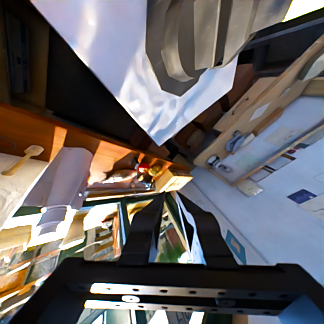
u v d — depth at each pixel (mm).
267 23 113
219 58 173
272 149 867
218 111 1003
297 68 518
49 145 221
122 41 182
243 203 927
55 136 214
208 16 140
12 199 162
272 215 780
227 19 139
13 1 393
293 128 804
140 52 203
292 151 708
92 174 340
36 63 513
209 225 63
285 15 103
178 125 403
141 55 206
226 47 150
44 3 129
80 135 235
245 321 338
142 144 943
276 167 824
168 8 174
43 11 133
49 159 242
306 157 724
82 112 815
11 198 162
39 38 469
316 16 628
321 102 732
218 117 1079
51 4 132
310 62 505
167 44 186
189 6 145
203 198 1099
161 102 300
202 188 1259
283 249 706
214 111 975
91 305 51
